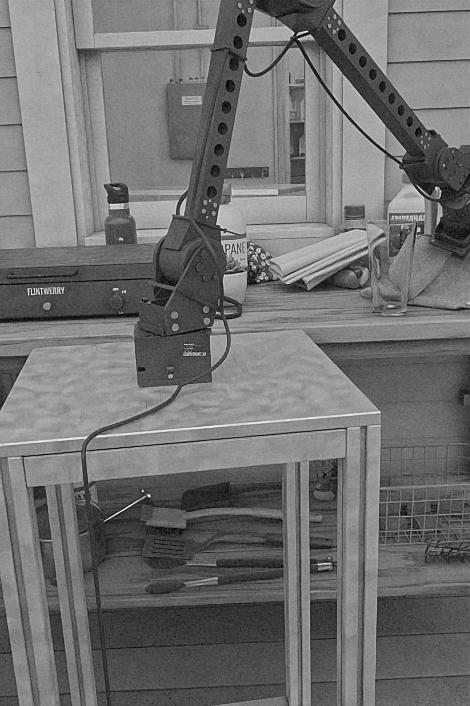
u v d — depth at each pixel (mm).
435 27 1611
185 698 1551
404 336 1236
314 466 1906
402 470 1914
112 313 1334
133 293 1323
